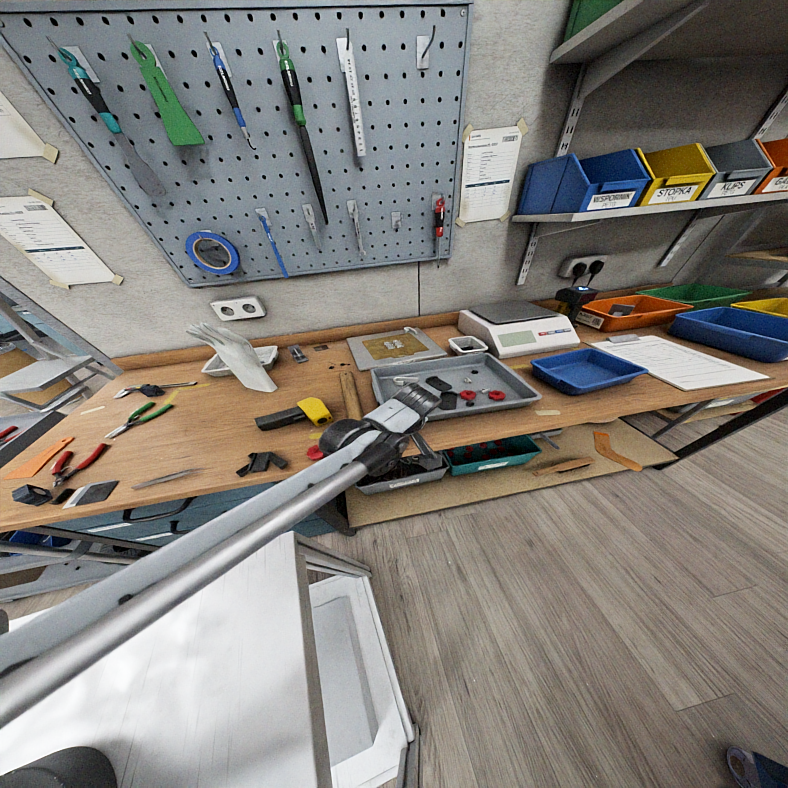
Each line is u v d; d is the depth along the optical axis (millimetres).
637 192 563
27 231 583
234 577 362
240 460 502
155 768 237
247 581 357
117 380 834
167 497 454
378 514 1044
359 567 841
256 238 666
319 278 788
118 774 236
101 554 775
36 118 471
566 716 687
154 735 253
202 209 602
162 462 515
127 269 678
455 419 551
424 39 474
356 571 746
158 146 515
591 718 682
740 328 751
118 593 119
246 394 701
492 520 1130
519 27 493
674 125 657
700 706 683
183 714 262
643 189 568
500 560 1001
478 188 681
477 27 484
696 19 430
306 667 285
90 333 788
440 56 494
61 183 538
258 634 309
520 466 1180
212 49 417
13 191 535
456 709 712
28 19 393
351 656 660
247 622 320
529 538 1058
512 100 567
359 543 1095
